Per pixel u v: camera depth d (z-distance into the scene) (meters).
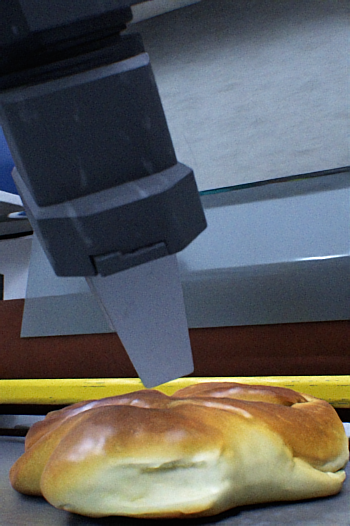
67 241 0.228
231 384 0.340
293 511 0.283
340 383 0.430
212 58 0.550
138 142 0.234
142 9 0.521
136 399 0.301
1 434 0.689
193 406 0.285
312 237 2.171
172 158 0.242
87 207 0.221
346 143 0.505
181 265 2.372
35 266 0.834
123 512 0.251
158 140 0.237
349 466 0.405
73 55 0.233
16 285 0.805
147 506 0.251
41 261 0.843
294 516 0.273
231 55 0.541
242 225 2.304
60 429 0.308
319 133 0.514
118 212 0.222
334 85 0.504
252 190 0.549
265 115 0.533
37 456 0.311
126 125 0.231
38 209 0.233
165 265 0.261
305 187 0.529
